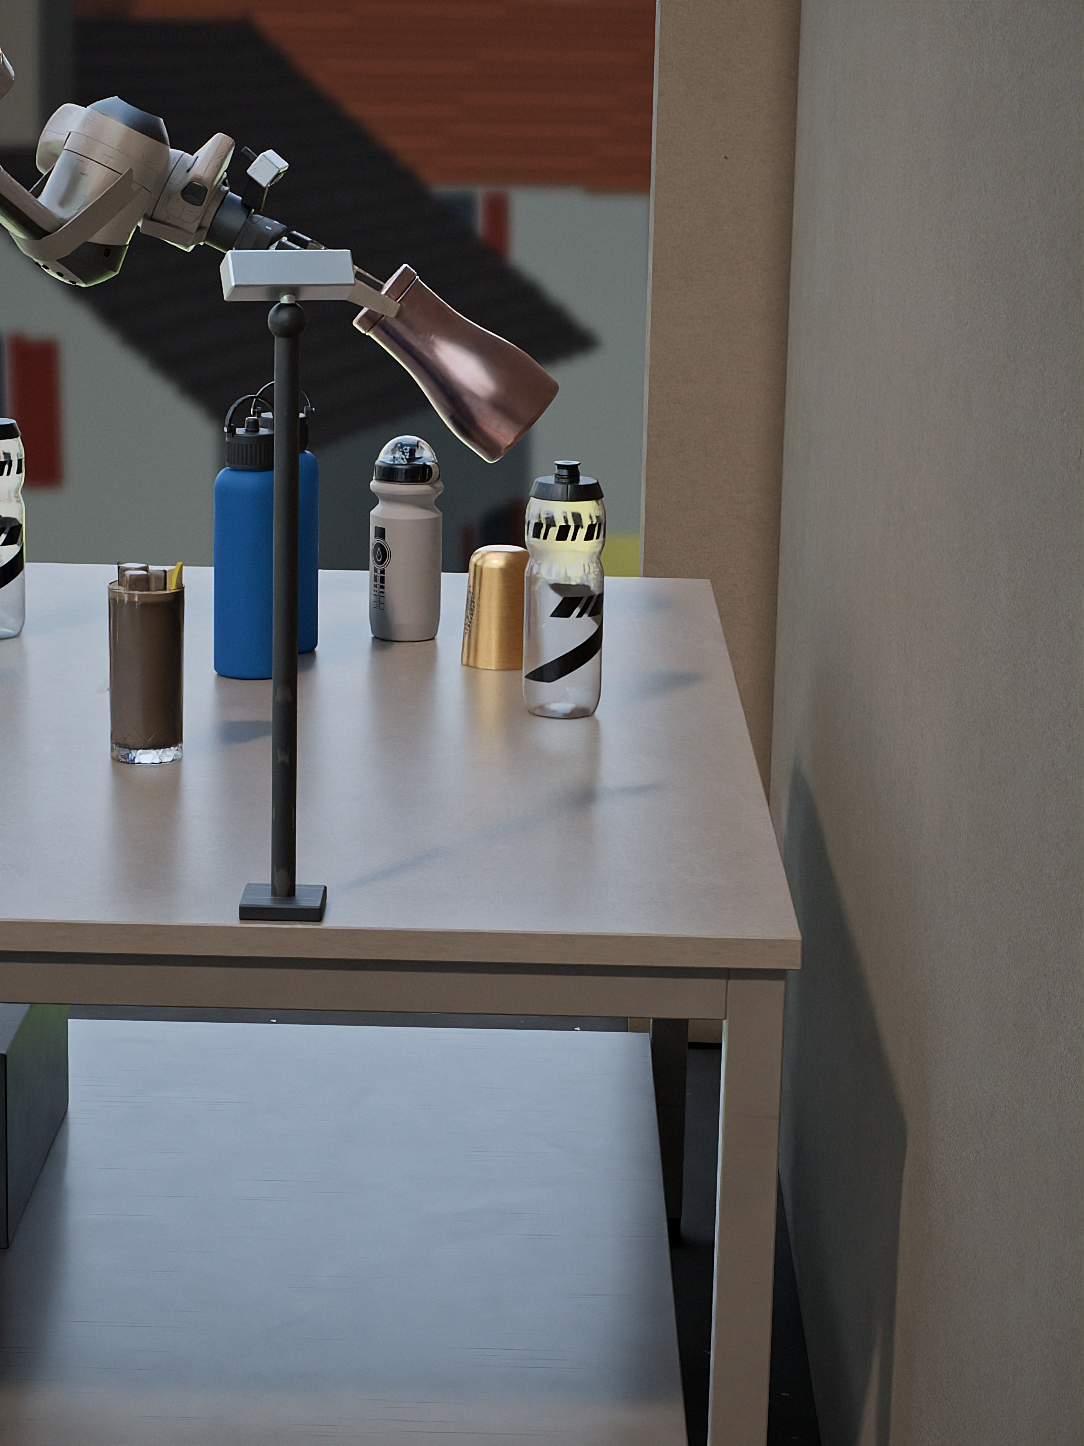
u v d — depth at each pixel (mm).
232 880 2565
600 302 15214
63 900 2501
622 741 3050
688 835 2729
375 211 14900
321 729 3069
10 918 2452
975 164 2366
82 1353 3026
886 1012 2854
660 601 3717
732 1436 2547
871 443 3145
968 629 2335
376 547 3451
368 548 15062
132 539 14731
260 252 2372
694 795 2860
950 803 2417
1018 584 2078
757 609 4549
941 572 2516
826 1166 3450
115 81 14481
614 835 2724
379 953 2455
